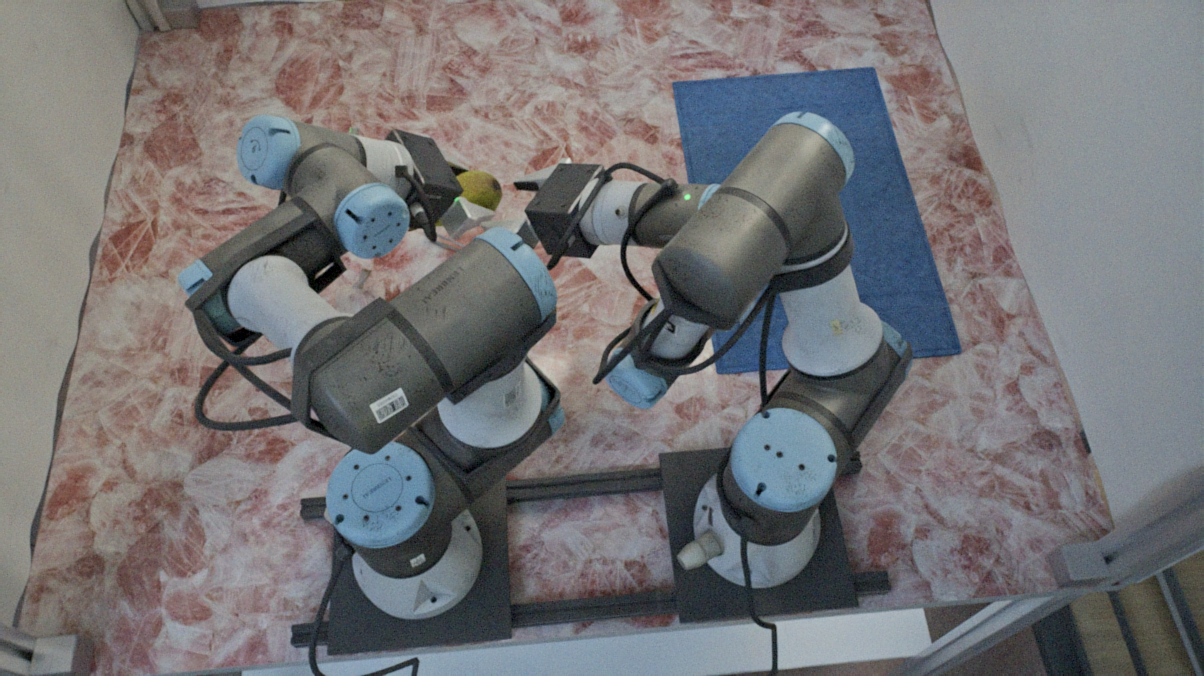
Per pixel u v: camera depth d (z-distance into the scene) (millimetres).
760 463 808
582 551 1006
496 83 1333
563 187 945
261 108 1311
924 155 1267
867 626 1578
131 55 1349
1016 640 1788
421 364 613
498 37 1377
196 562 1002
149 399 1095
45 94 1113
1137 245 945
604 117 1302
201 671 956
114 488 1042
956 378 1105
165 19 1368
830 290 787
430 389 621
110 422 1081
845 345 827
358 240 778
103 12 1273
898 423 1078
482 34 1380
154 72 1345
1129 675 1537
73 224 1161
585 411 1086
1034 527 1018
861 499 1034
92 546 1011
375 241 792
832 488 1012
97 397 1096
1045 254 1120
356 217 776
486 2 1412
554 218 928
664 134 1286
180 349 1127
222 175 1254
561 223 929
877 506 1030
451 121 1299
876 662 1769
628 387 881
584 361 1117
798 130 728
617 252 1193
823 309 799
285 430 1075
